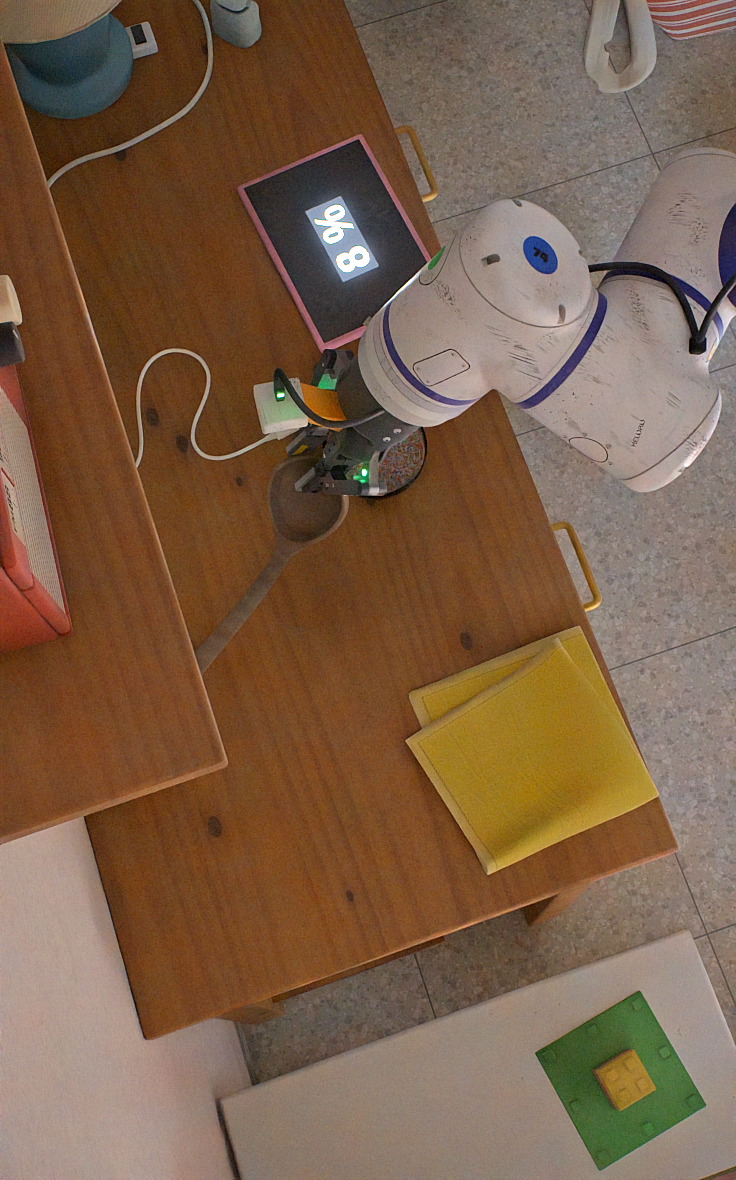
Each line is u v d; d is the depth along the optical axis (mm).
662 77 2492
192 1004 1276
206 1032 1676
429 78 2496
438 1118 1548
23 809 786
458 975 2056
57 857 1152
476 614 1379
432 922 1295
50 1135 870
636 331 1044
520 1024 1575
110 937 1268
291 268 1478
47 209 896
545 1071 1558
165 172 1525
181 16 1581
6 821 785
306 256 1482
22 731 799
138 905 1302
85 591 823
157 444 1434
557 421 1056
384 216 1495
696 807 2123
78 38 1456
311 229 1492
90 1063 1035
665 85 2487
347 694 1357
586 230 2406
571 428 1056
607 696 1352
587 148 2452
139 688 806
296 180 1510
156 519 1410
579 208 2419
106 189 1519
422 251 1483
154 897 1304
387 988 2051
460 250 999
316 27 1576
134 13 1583
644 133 2460
